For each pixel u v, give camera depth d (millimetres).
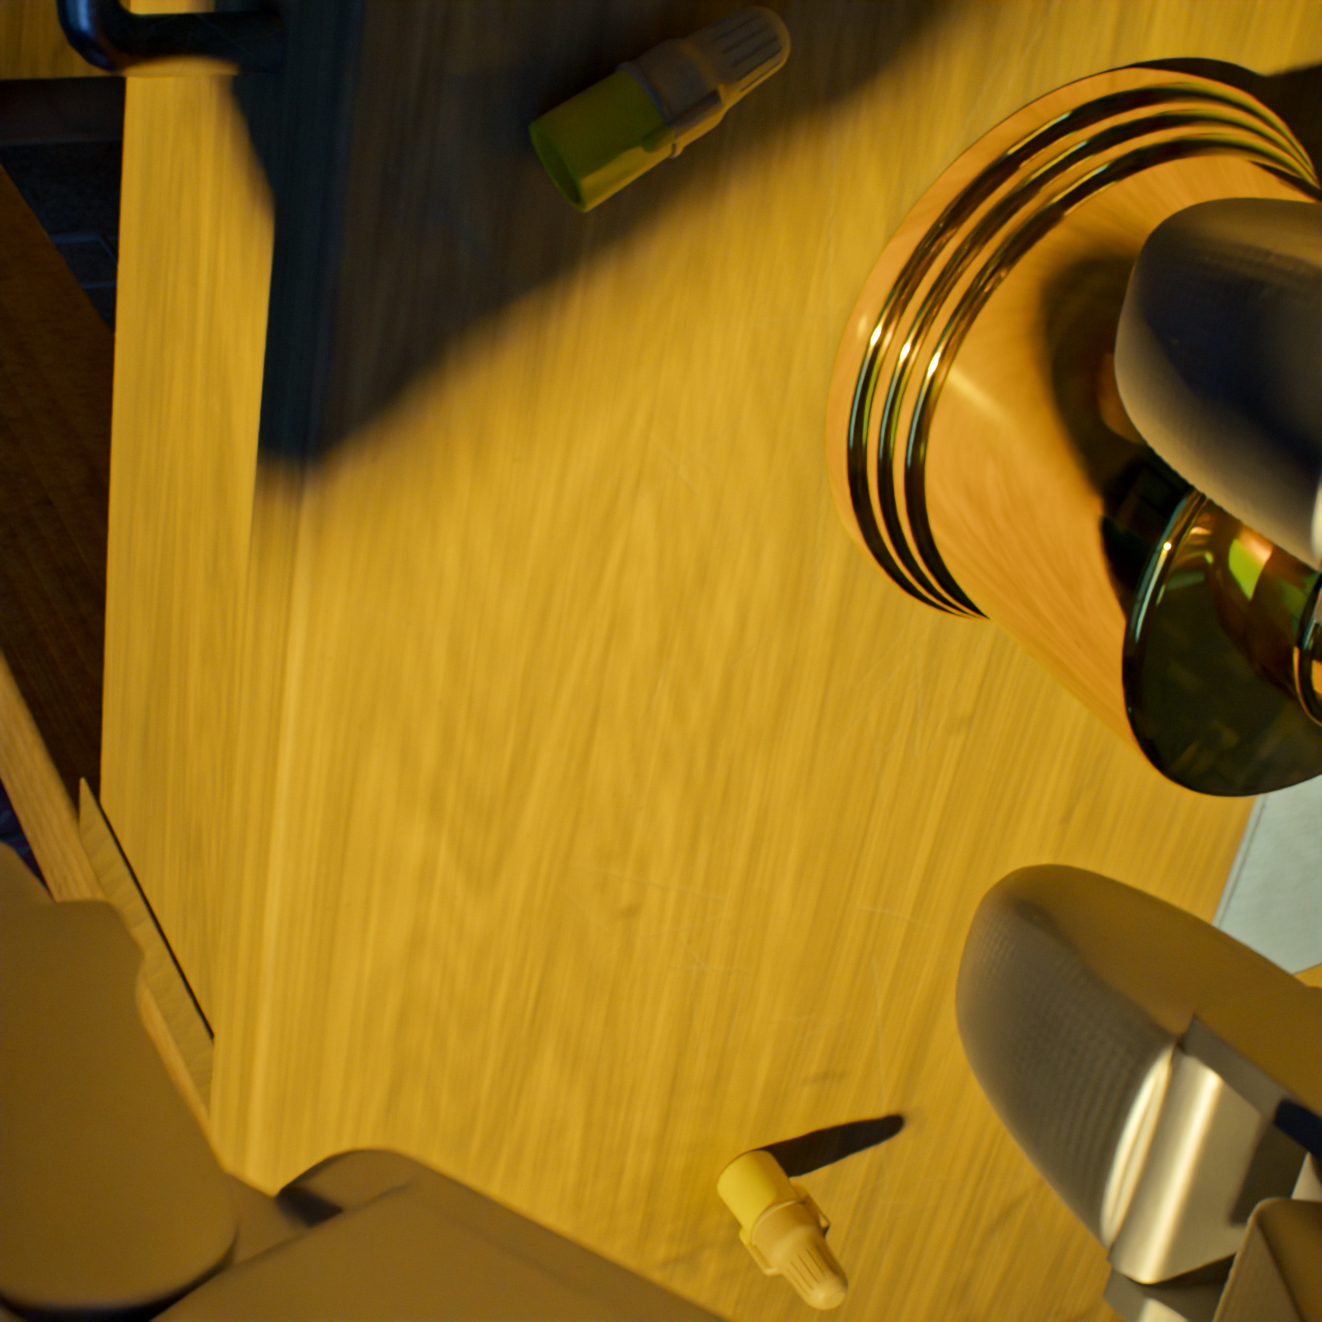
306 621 277
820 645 321
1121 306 261
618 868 329
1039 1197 446
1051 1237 458
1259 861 403
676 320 275
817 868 351
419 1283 74
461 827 310
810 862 349
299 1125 330
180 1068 473
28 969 87
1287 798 395
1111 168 274
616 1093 361
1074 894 178
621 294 269
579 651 300
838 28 261
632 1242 388
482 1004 333
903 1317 449
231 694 401
